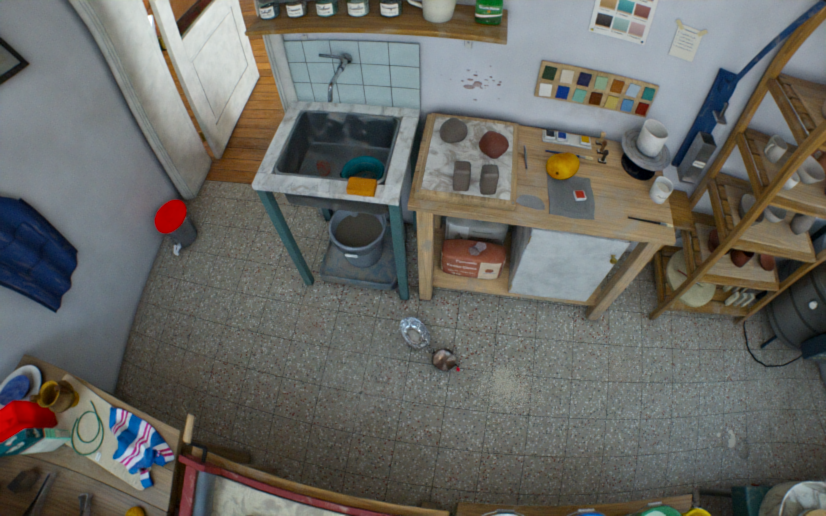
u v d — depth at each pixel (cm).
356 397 198.6
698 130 149.0
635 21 118.3
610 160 161.5
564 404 195.5
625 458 178.4
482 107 167.2
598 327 215.6
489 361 207.8
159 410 188.0
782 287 166.2
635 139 153.4
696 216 191.7
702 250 180.2
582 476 175.7
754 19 99.8
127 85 170.1
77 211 158.2
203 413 190.0
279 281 229.7
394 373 204.9
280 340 212.6
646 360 204.9
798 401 181.2
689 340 209.0
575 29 128.2
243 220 250.2
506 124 165.4
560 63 141.6
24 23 113.2
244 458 173.1
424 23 121.3
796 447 168.1
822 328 155.6
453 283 214.1
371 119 171.8
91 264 173.3
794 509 122.0
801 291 163.6
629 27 121.2
